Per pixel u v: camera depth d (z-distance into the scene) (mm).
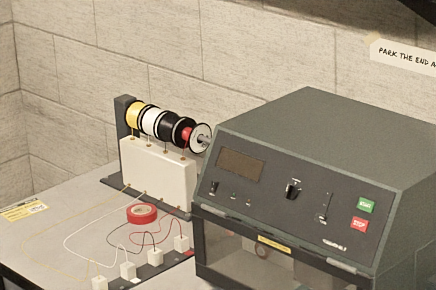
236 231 1842
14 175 3139
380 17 2003
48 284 2007
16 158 3128
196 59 2445
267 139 1839
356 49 2075
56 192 2375
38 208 2302
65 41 2820
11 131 3089
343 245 1680
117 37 2642
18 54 3022
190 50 2450
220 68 2393
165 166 2235
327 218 1710
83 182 2416
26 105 3079
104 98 2770
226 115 2431
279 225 1772
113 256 2096
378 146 1787
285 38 2211
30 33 2938
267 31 2244
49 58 2906
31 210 2295
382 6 1991
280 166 1794
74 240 2165
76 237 2176
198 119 2510
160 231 2182
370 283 1638
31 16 2907
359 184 1682
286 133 1858
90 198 2339
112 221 2233
